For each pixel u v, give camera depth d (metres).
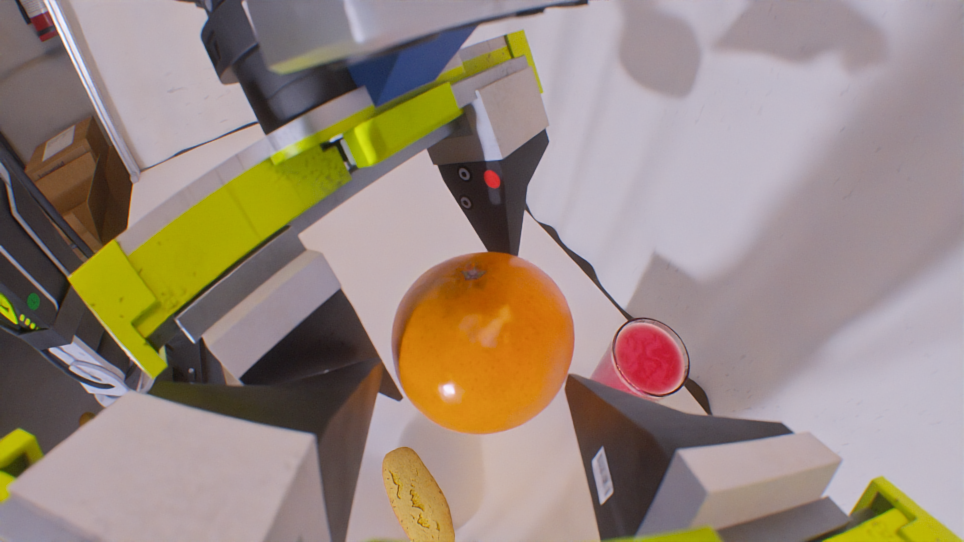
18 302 0.143
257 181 0.087
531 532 0.366
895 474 0.230
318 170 0.100
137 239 0.067
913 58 0.144
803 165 0.269
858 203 0.229
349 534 0.345
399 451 0.395
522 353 0.121
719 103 0.309
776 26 0.225
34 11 0.635
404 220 0.632
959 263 0.160
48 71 0.867
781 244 0.314
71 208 0.993
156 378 0.305
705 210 0.382
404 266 0.574
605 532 0.073
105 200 0.984
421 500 0.360
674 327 0.503
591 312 0.555
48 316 0.169
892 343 0.226
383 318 0.517
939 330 0.180
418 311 0.131
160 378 0.312
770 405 0.382
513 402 0.124
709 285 0.424
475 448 0.423
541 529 0.369
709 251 0.406
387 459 0.388
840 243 0.259
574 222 0.589
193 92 0.641
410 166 0.722
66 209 0.954
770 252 0.330
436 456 0.412
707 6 0.274
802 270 0.302
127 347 0.065
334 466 0.061
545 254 0.615
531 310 0.127
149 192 0.630
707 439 0.062
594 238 0.578
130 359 0.296
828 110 0.227
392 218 0.633
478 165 0.149
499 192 0.152
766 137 0.290
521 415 0.130
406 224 0.627
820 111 0.234
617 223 0.521
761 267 0.344
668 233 0.436
